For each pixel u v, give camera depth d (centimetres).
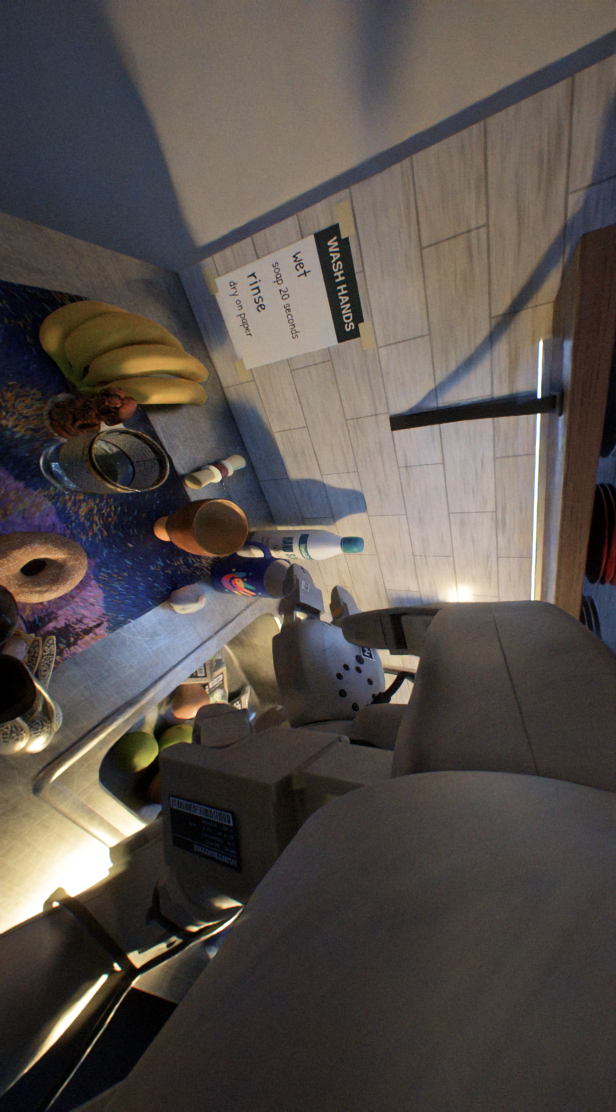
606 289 21.3
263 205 42.0
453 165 33.6
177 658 49.5
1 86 45.6
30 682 16.2
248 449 61.8
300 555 58.9
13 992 16.4
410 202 36.2
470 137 32.3
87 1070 77.7
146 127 42.1
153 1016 86.5
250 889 5.9
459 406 44.8
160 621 47.1
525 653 5.8
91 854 39.5
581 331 22.8
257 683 87.0
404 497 55.4
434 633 7.8
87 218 50.9
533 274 35.7
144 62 38.9
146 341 38.1
